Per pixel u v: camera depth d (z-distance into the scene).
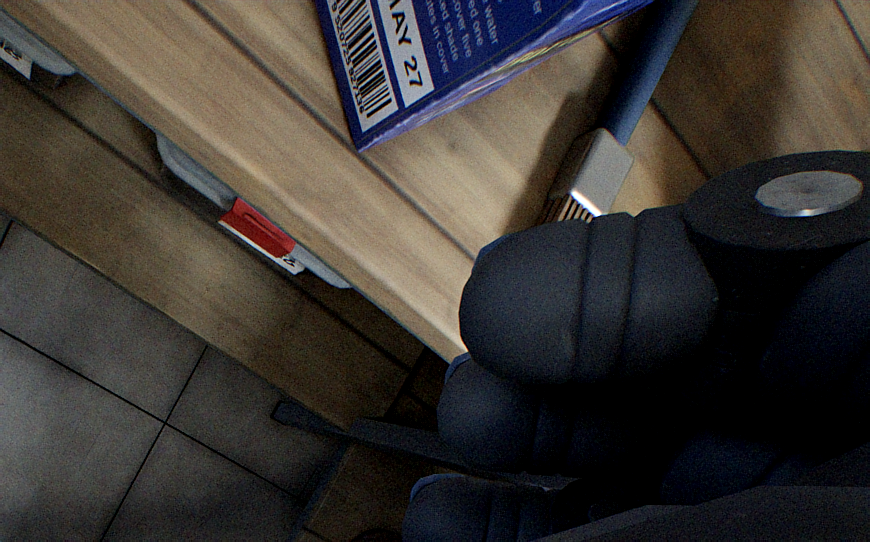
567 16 0.170
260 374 0.895
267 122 0.264
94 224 0.771
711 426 0.079
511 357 0.075
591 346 0.070
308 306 0.886
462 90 0.225
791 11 0.327
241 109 0.259
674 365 0.069
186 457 1.229
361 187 0.284
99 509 1.206
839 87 0.351
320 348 0.911
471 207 0.304
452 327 0.320
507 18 0.184
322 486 1.134
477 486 0.110
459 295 0.316
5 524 1.159
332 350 0.917
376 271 0.299
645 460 0.088
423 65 0.220
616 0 0.170
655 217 0.067
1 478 1.133
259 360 0.888
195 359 1.177
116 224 0.779
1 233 1.018
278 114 0.264
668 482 0.085
